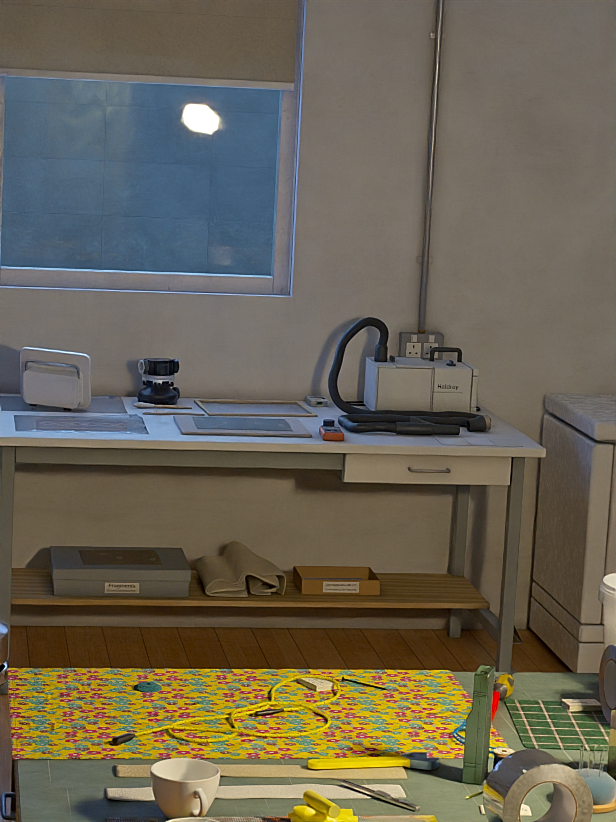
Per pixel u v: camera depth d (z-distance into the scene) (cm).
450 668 692.1
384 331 695.0
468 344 725.8
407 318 721.0
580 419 682.0
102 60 693.1
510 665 662.8
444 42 707.5
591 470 669.2
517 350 728.9
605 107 719.7
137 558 689.1
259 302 712.2
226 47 698.7
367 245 714.7
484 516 736.8
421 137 711.5
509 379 730.1
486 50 710.1
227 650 700.0
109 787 296.1
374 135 708.9
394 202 713.7
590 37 714.9
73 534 715.3
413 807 292.8
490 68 711.3
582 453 678.9
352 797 296.6
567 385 733.7
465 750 304.6
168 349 710.0
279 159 709.4
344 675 356.5
